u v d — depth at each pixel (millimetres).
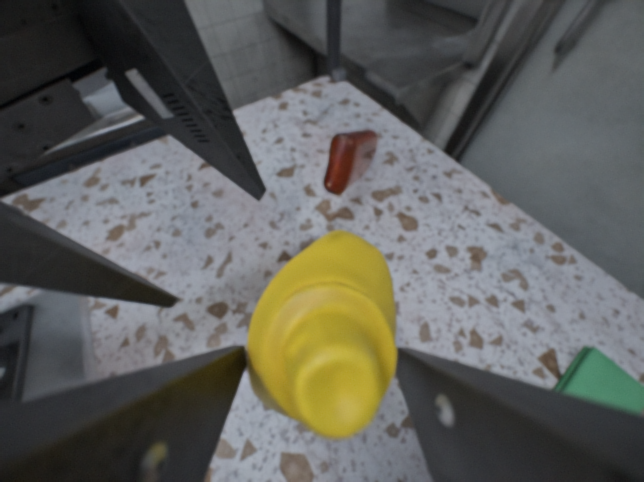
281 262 390
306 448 271
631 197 550
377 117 578
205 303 360
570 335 322
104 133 613
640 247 580
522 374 301
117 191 482
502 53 569
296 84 1308
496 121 715
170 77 86
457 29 723
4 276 61
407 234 410
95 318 354
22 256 63
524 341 320
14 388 289
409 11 806
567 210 673
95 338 339
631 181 538
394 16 788
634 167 523
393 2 852
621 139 519
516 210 428
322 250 93
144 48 80
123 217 448
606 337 319
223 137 104
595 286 354
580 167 602
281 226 426
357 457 266
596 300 344
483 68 624
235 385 80
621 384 279
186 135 116
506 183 783
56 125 100
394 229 416
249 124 581
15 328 325
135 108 118
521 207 781
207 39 954
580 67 517
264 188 131
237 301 360
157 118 115
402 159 502
